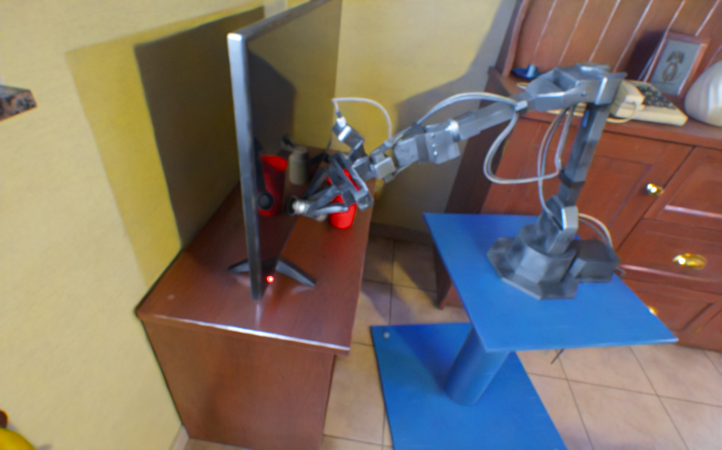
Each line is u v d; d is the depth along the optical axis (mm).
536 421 1151
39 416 497
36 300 462
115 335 631
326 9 780
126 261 627
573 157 688
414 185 1646
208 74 800
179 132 724
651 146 972
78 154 488
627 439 1154
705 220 1085
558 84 613
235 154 1028
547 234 782
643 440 1158
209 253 796
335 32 941
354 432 1069
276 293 729
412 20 1254
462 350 1084
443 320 1448
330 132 1161
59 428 537
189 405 877
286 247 842
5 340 429
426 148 653
